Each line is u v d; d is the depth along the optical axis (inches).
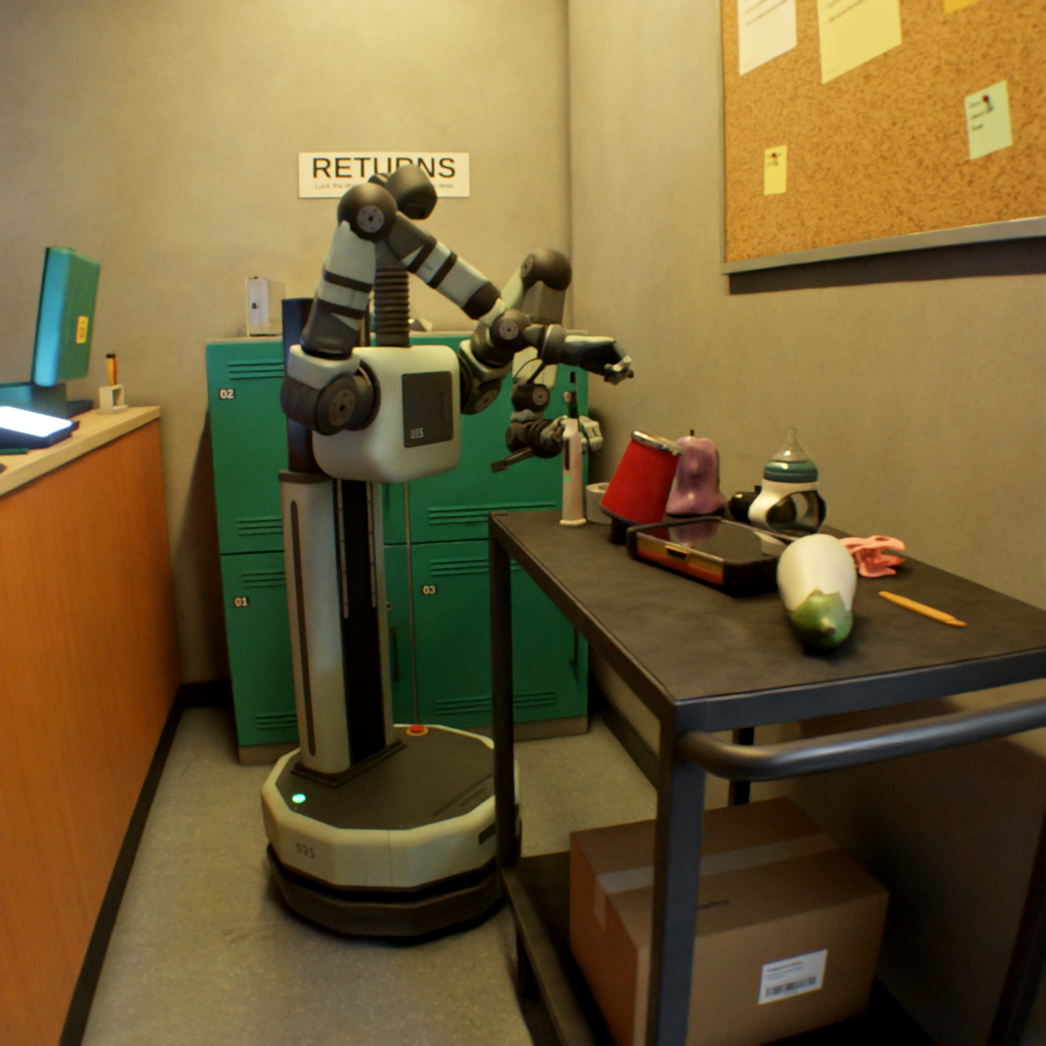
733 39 60.95
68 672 59.46
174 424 101.86
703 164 69.44
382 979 59.83
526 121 104.35
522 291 63.43
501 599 55.86
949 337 42.49
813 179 52.71
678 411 78.35
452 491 91.89
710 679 28.26
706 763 24.50
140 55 93.23
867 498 50.76
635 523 46.33
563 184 106.70
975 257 39.95
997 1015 34.39
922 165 42.26
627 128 85.83
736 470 67.74
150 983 57.74
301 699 68.94
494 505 93.08
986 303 39.53
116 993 56.25
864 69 46.00
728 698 26.98
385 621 72.71
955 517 43.00
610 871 45.00
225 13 94.45
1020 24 33.77
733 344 66.85
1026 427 37.59
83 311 77.85
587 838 48.27
